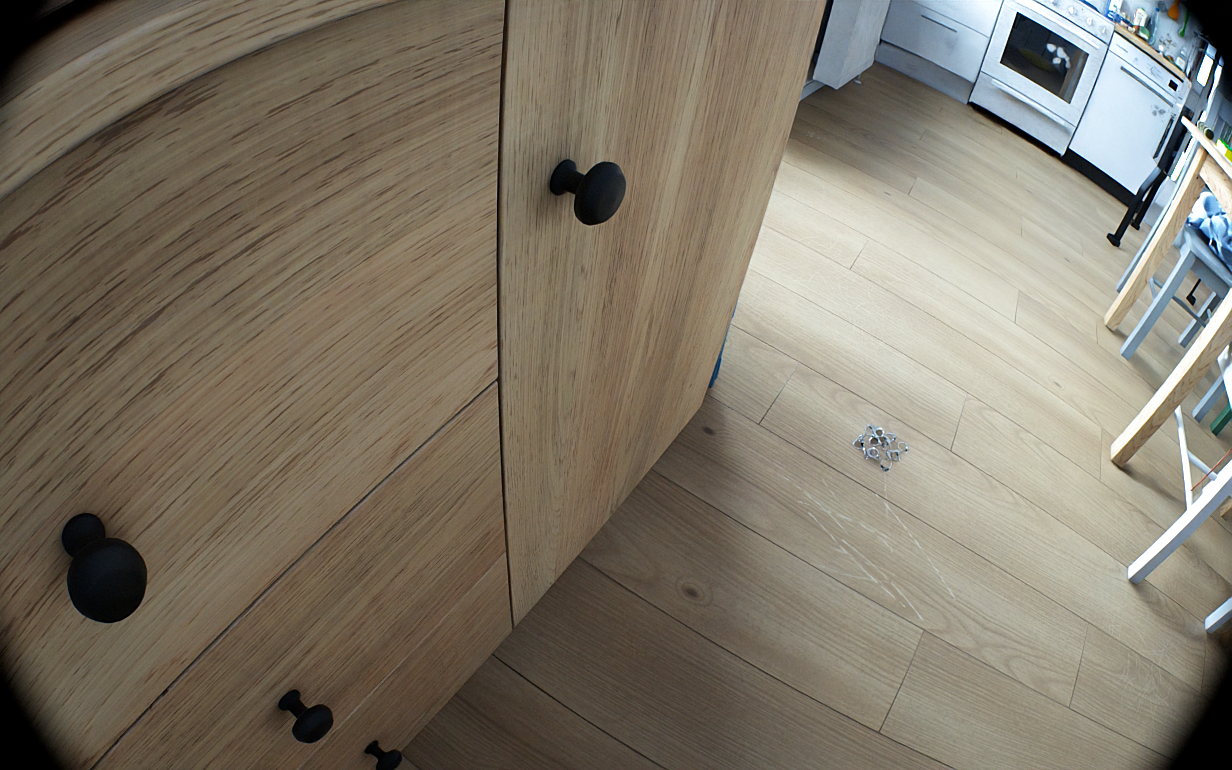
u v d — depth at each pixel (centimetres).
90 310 12.5
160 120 11.9
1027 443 112.1
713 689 75.8
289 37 14.1
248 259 17.4
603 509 78.4
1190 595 86.2
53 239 10.4
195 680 22.9
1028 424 115.9
